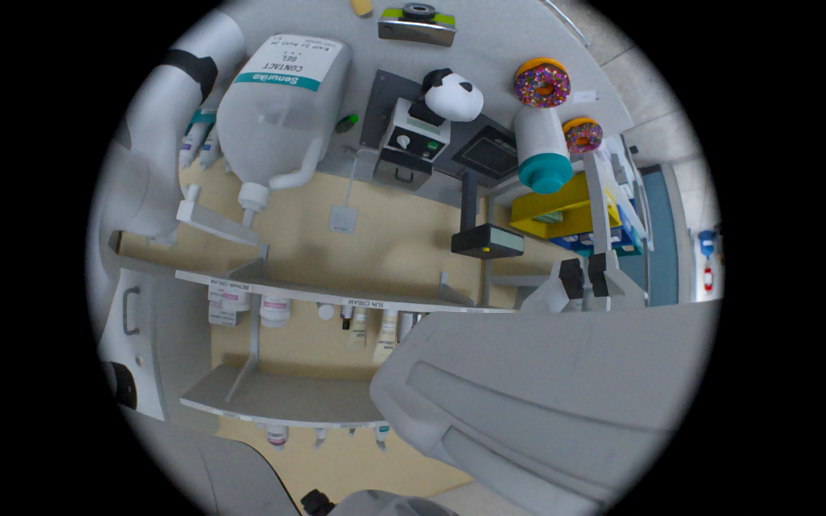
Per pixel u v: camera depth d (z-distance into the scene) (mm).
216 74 167
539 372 52
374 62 264
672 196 769
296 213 560
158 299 236
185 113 151
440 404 72
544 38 155
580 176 447
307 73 189
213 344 444
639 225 594
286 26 168
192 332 351
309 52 188
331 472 527
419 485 644
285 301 370
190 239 432
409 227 687
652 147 758
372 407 441
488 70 249
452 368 82
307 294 359
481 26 170
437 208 731
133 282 195
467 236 473
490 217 761
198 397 266
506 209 864
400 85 311
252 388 387
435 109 291
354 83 314
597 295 75
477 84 286
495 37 183
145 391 177
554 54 174
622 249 797
